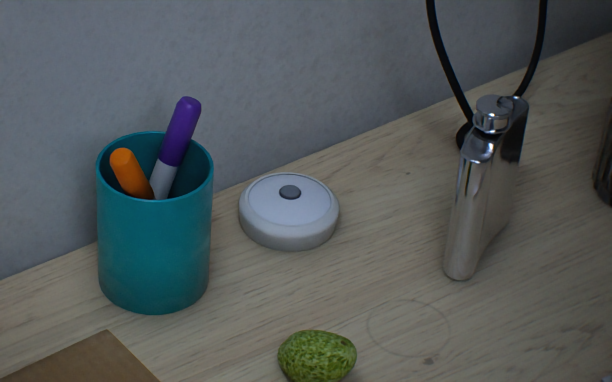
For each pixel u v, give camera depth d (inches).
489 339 43.10
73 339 42.39
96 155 45.24
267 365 41.93
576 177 49.22
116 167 40.28
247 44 46.65
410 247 46.12
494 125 43.25
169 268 42.37
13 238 44.92
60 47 42.36
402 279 44.96
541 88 53.15
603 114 52.08
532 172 49.32
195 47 45.42
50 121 43.50
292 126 49.77
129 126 45.44
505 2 53.14
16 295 43.70
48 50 42.15
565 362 42.48
